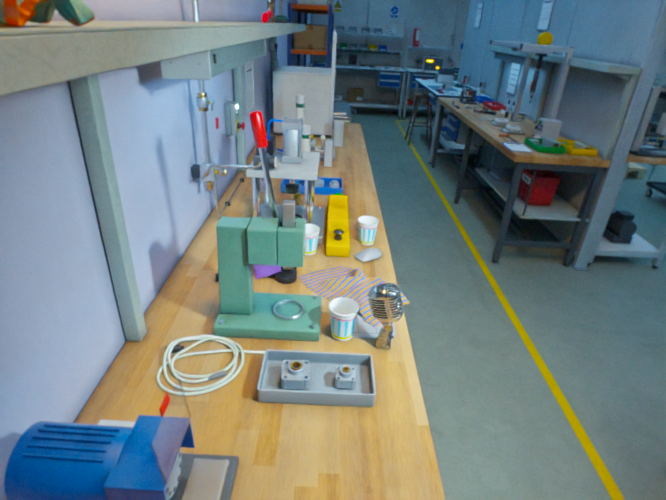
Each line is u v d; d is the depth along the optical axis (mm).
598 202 3086
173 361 1014
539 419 2006
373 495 757
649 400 2134
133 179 1095
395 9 8056
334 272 1433
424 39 8297
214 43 846
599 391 2179
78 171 848
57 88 765
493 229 3923
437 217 4107
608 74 3014
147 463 603
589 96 3239
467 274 3179
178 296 1270
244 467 794
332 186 2101
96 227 928
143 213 1166
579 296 2980
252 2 2483
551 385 2206
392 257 3358
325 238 1656
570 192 3456
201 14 1564
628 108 2787
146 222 1188
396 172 5299
